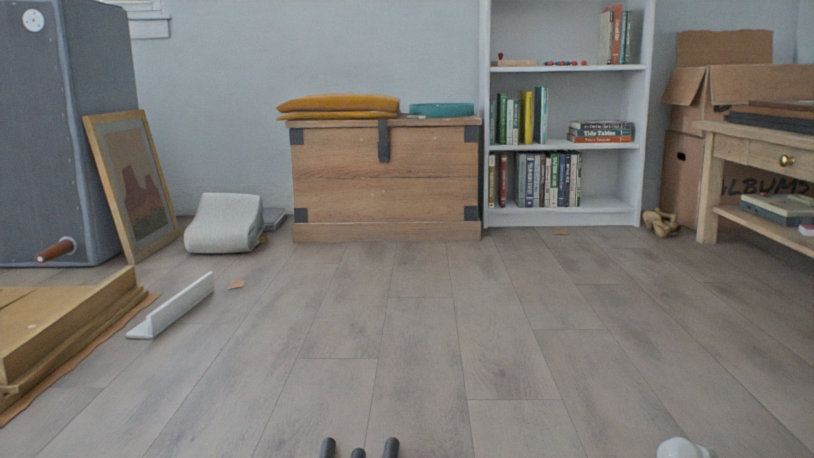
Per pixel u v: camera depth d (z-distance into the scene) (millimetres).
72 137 1925
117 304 1587
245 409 1145
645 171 2715
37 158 1942
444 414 1116
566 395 1175
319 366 1311
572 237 2311
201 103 2689
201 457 1001
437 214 2271
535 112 2522
